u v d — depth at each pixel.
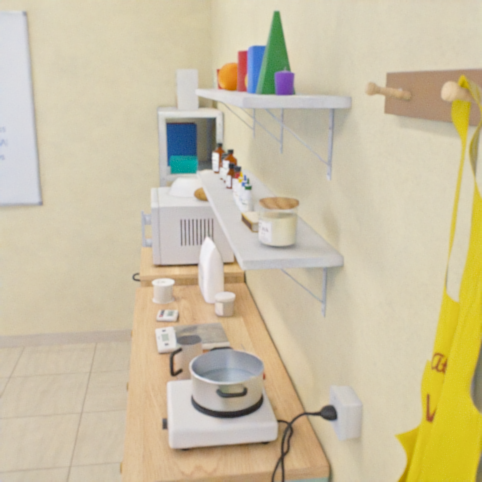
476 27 0.662
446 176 0.742
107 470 2.625
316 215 1.352
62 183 3.620
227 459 1.290
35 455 2.727
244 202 1.512
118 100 3.544
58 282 3.772
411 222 0.849
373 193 0.993
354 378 1.124
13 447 2.785
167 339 1.844
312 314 1.417
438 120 0.721
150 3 3.433
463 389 0.628
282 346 1.781
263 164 1.990
